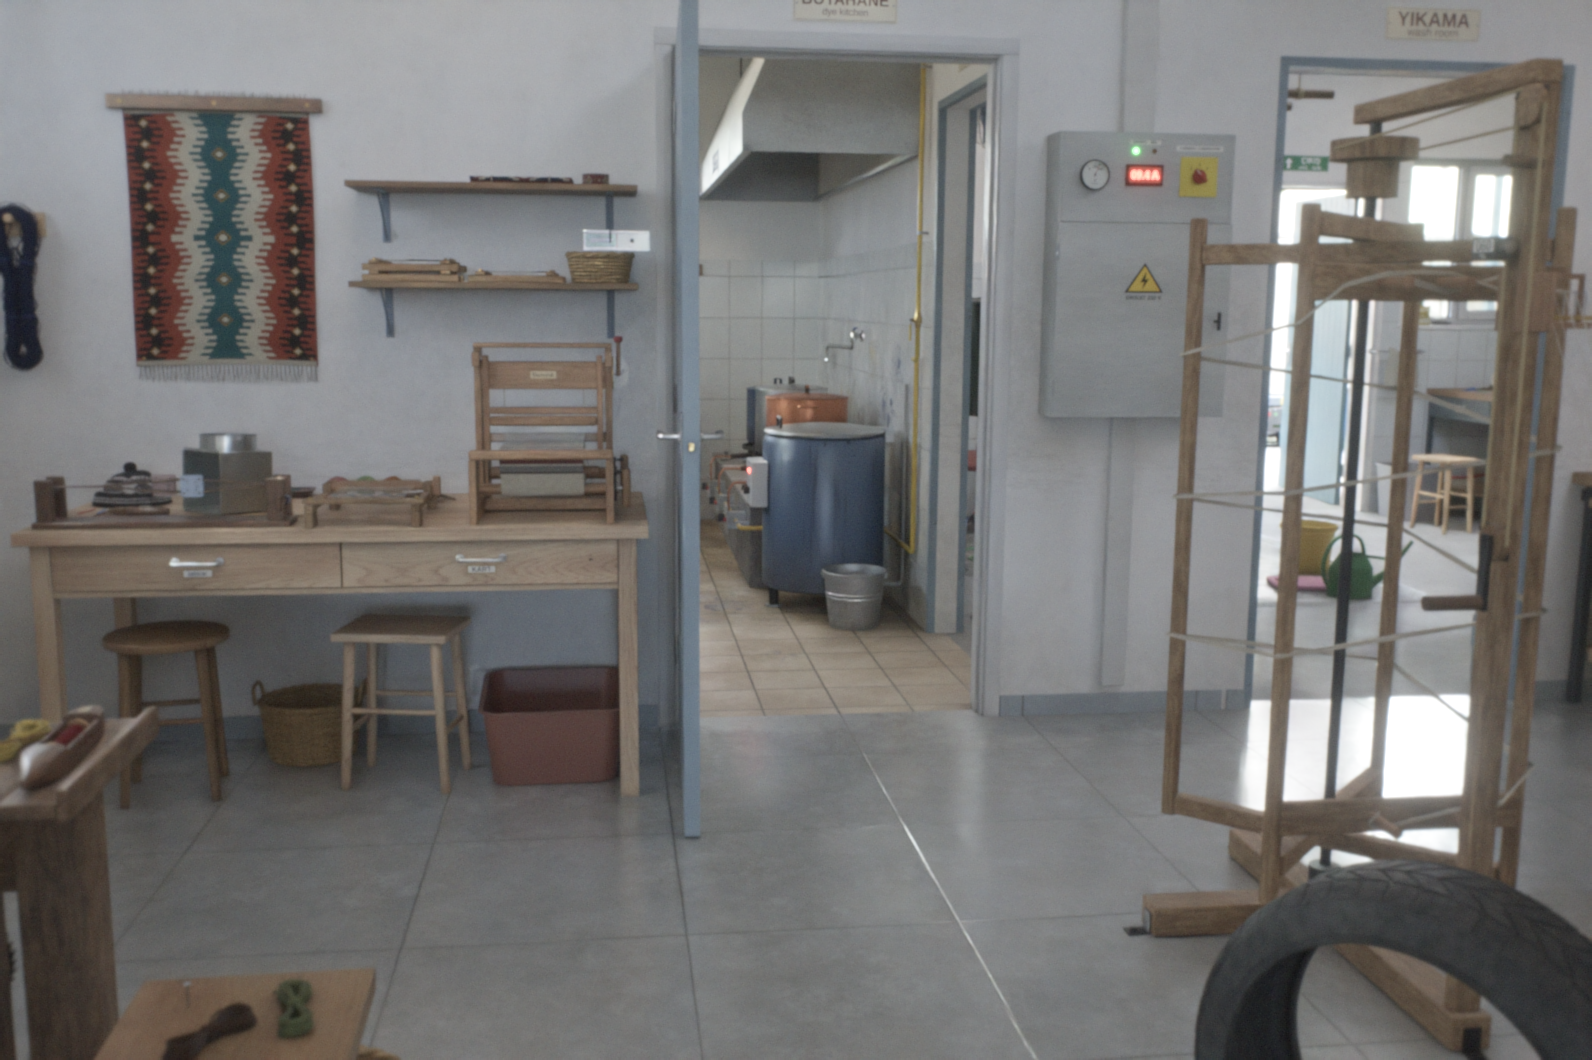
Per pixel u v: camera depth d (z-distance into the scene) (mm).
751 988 2863
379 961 2968
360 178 4255
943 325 5757
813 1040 2664
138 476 4102
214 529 3706
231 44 4154
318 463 4368
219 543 3687
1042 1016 2760
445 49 4229
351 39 4192
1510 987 1742
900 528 6460
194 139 4174
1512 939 1774
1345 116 9111
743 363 8873
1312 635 5961
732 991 2850
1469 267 2702
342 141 4233
